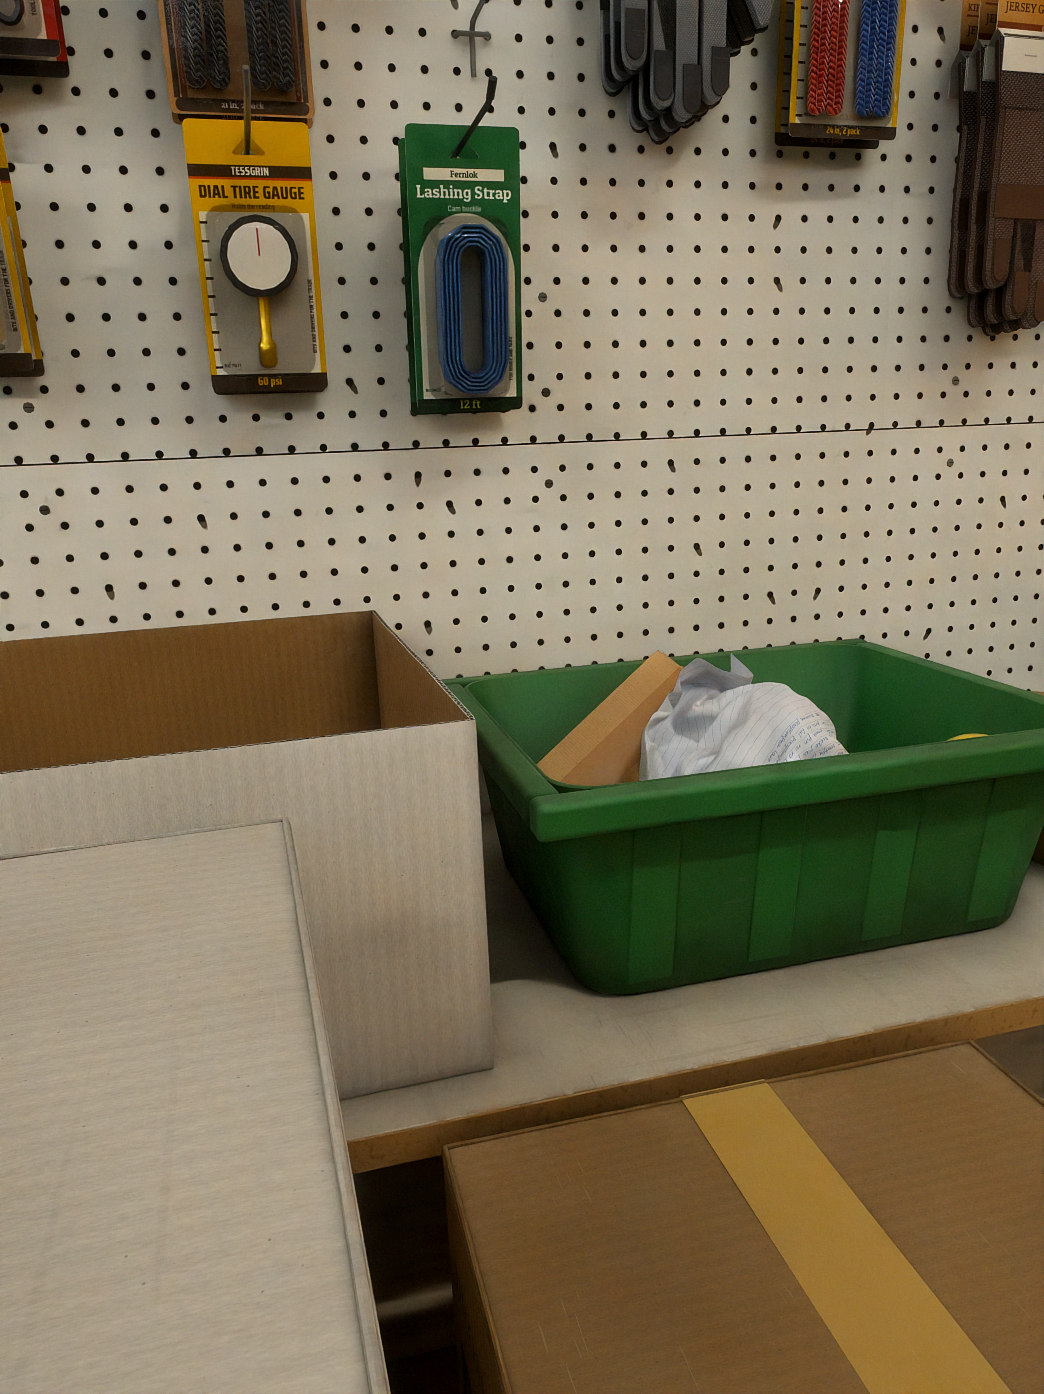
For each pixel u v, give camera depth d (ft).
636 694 2.515
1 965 1.050
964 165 2.889
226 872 1.260
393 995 1.727
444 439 2.937
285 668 2.744
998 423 3.228
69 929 1.122
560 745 2.453
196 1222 0.690
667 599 3.067
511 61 2.603
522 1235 1.440
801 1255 1.383
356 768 1.616
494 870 2.659
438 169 2.419
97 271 2.467
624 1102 1.774
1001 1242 1.396
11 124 2.352
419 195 2.427
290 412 2.659
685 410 2.943
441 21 2.539
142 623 2.684
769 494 3.075
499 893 2.524
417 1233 2.191
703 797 1.817
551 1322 1.296
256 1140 0.770
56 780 1.495
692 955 2.028
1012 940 2.198
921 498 3.217
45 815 1.501
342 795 1.620
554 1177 1.549
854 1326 1.271
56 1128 0.788
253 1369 0.579
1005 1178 1.513
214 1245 0.670
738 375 2.961
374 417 2.718
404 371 2.711
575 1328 1.286
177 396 2.579
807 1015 1.949
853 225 2.947
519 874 2.447
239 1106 0.810
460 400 2.612
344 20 2.482
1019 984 2.027
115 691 2.636
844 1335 1.259
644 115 2.564
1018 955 2.136
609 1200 1.497
